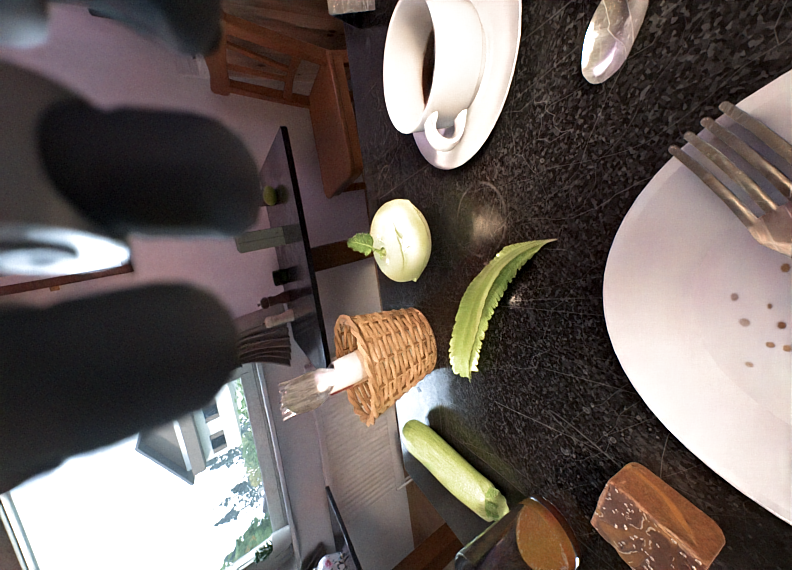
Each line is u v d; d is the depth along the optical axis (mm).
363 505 2121
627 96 192
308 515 2035
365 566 2305
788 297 154
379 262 386
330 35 1383
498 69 248
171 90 1473
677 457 210
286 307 1817
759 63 152
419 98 312
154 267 1502
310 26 1302
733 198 155
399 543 2446
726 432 177
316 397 366
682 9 169
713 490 199
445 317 392
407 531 2476
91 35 1343
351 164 1231
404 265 350
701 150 157
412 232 336
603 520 230
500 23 241
